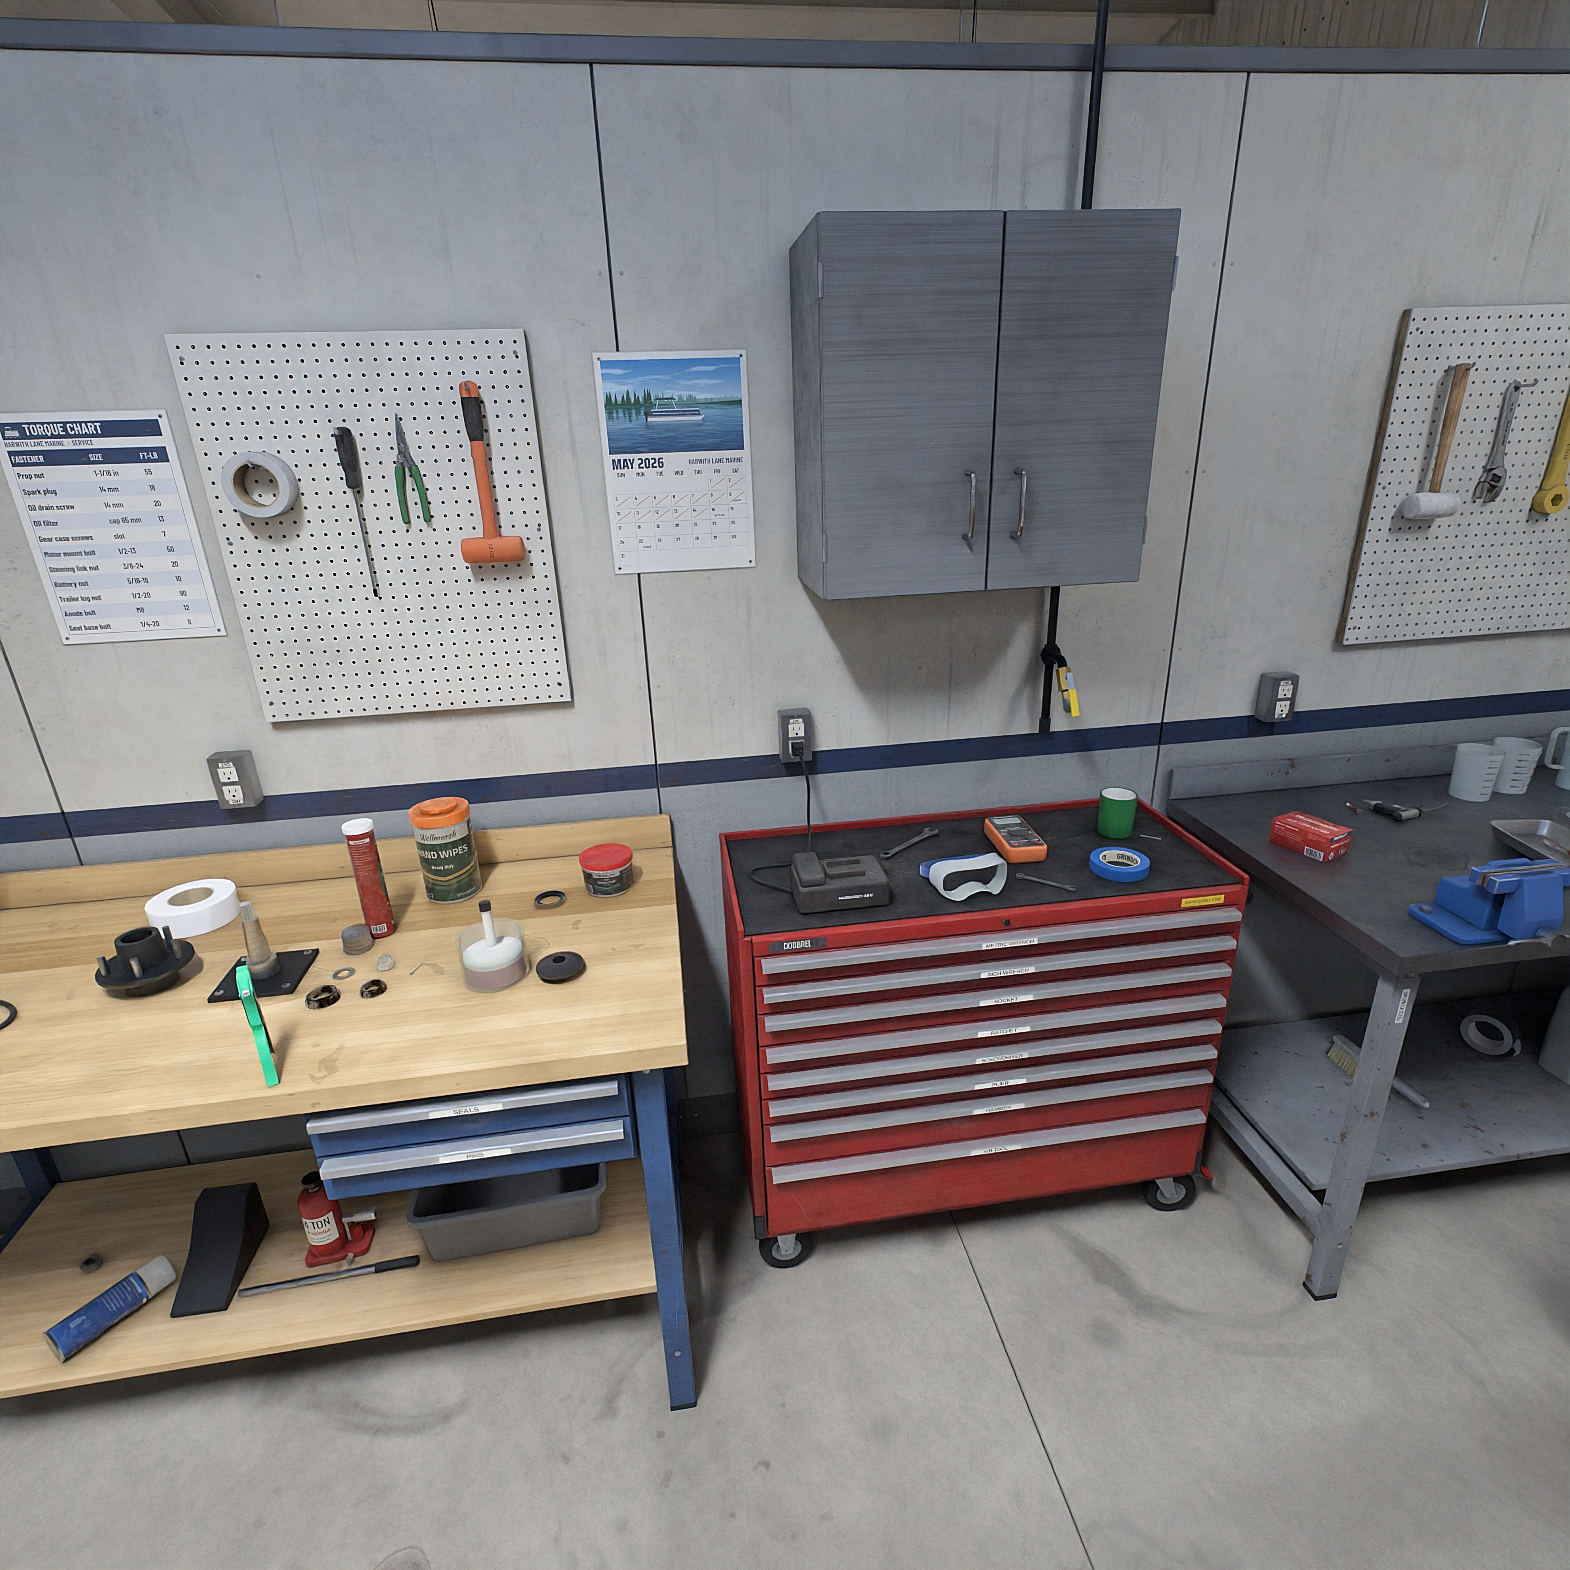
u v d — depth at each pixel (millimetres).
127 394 1618
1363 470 2018
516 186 1591
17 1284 1846
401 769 1938
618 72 1554
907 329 1484
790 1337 1884
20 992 1597
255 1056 1403
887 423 1533
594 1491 1623
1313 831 1899
